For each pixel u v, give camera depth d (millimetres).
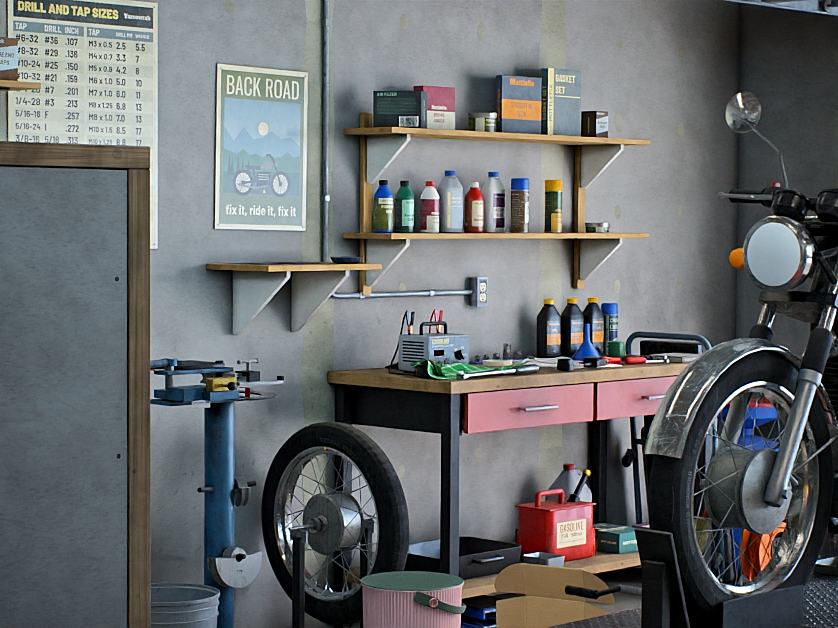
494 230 7343
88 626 3290
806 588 5210
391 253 6958
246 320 6603
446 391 6565
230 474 5989
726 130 8571
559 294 7835
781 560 4756
